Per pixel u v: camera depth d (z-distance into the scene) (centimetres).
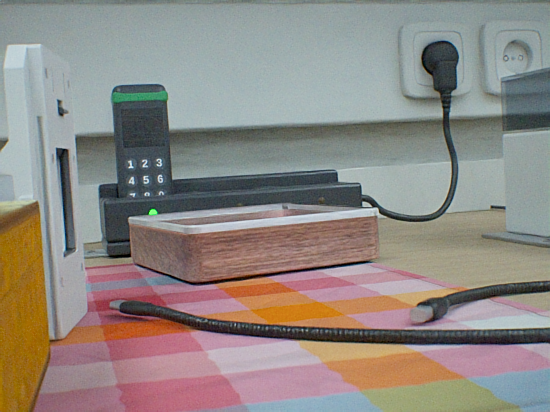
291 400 23.6
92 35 75.5
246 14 79.6
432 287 41.6
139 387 25.8
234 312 38.0
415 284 42.9
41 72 32.9
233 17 79.2
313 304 38.8
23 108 32.1
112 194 69.6
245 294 42.9
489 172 90.8
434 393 23.5
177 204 65.1
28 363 23.9
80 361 30.0
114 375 27.6
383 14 83.6
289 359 28.5
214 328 33.5
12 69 32.0
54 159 34.1
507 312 34.3
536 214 59.6
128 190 67.2
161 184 67.9
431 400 22.9
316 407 22.8
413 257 54.4
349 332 30.3
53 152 33.9
